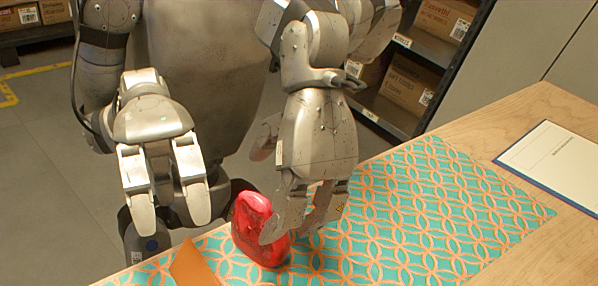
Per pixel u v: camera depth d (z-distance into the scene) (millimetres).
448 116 1898
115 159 2055
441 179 680
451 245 590
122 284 502
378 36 487
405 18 2075
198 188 430
